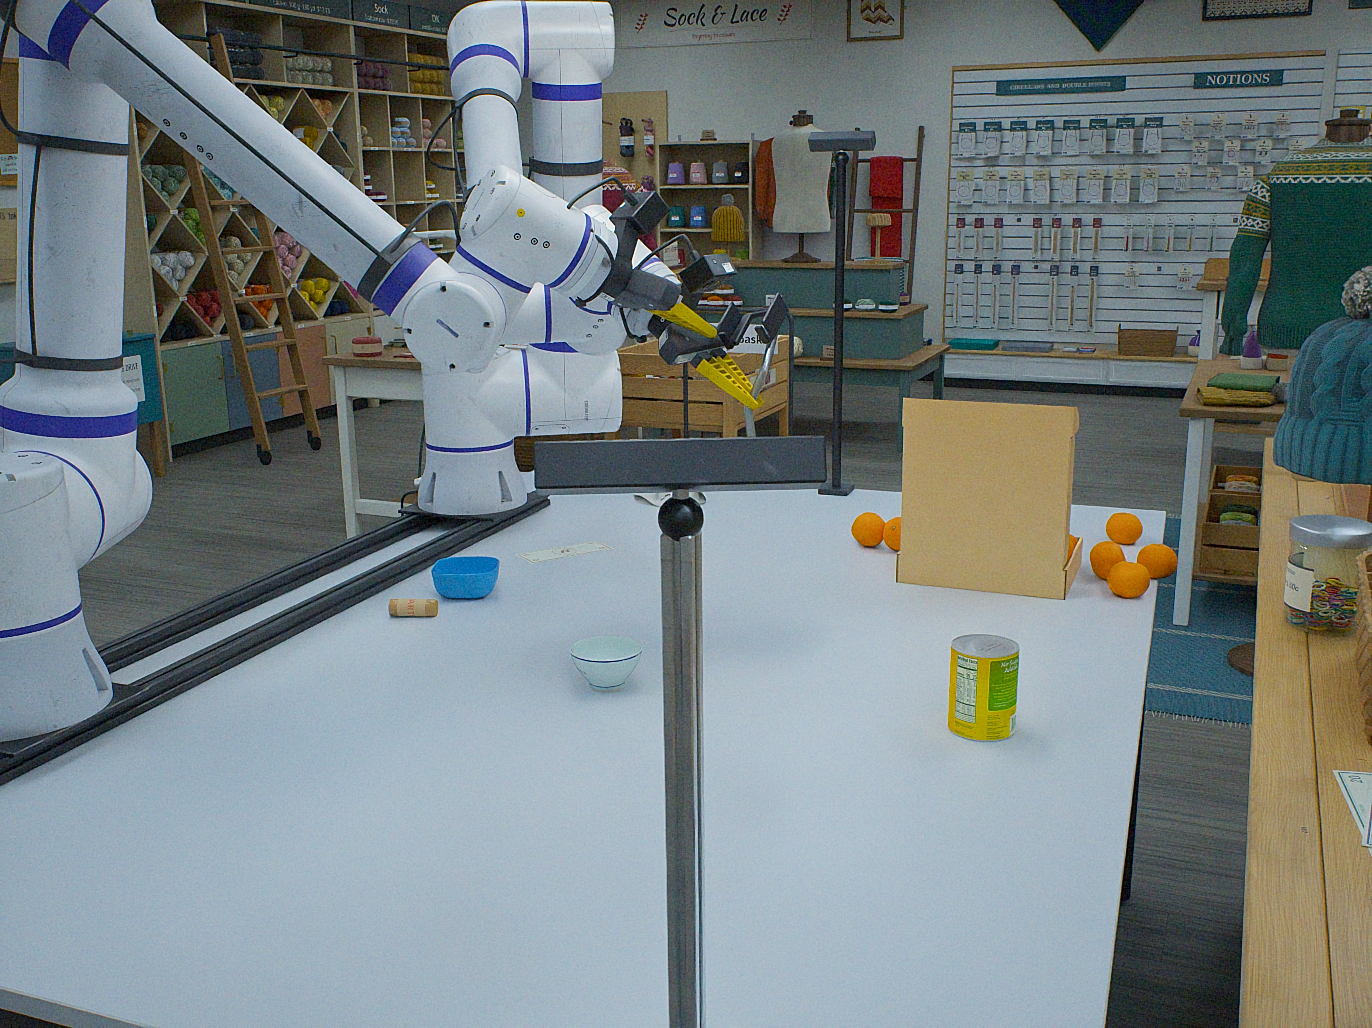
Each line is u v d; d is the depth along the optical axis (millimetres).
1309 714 1223
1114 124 8415
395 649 1810
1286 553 1733
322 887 1203
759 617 1922
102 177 1540
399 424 7894
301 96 7691
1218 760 3268
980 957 1083
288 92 7642
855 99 9037
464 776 1423
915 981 1052
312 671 1733
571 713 1586
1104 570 2054
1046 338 8884
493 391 2358
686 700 810
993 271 8858
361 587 2011
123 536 1700
